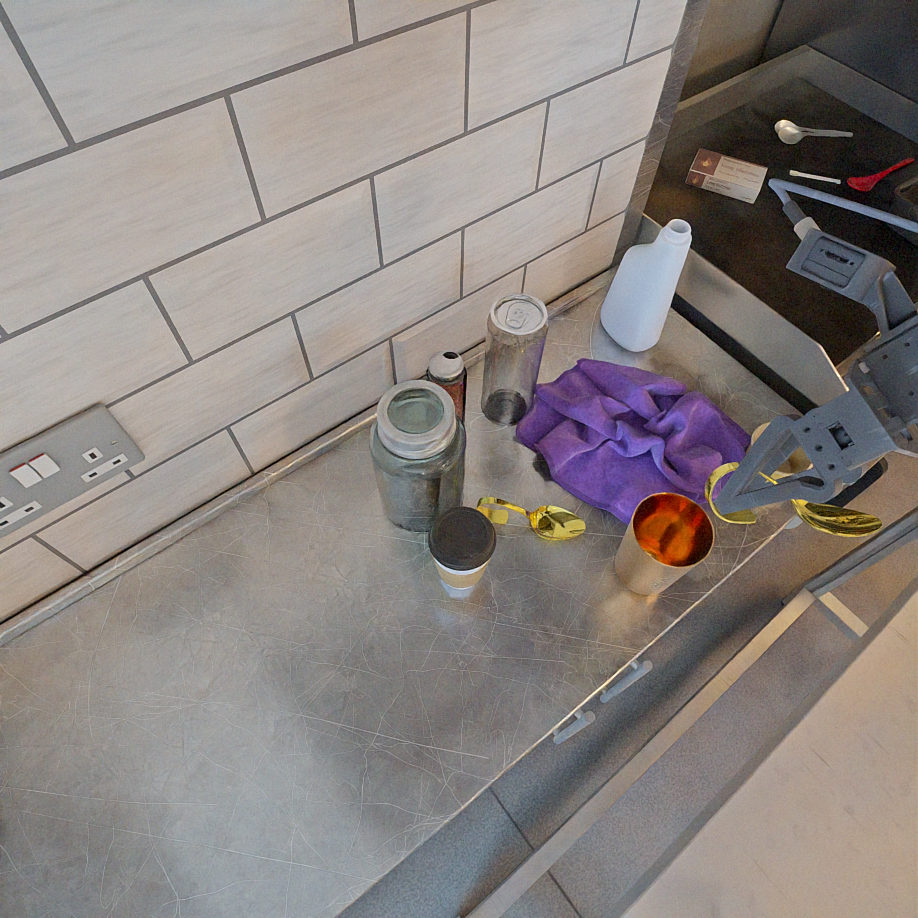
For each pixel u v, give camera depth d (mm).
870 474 1298
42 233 392
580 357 837
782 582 1624
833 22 1062
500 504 680
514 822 1335
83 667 622
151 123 388
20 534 562
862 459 303
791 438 416
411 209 578
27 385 460
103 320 462
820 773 579
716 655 1525
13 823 551
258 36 388
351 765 582
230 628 645
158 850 544
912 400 335
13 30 314
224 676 620
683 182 978
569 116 621
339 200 521
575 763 1398
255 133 433
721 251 898
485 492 731
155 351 512
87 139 372
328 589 668
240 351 572
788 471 746
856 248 336
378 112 482
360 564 683
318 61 426
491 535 586
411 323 707
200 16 360
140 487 617
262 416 658
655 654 1524
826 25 1073
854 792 571
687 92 1143
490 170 606
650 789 1373
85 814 556
